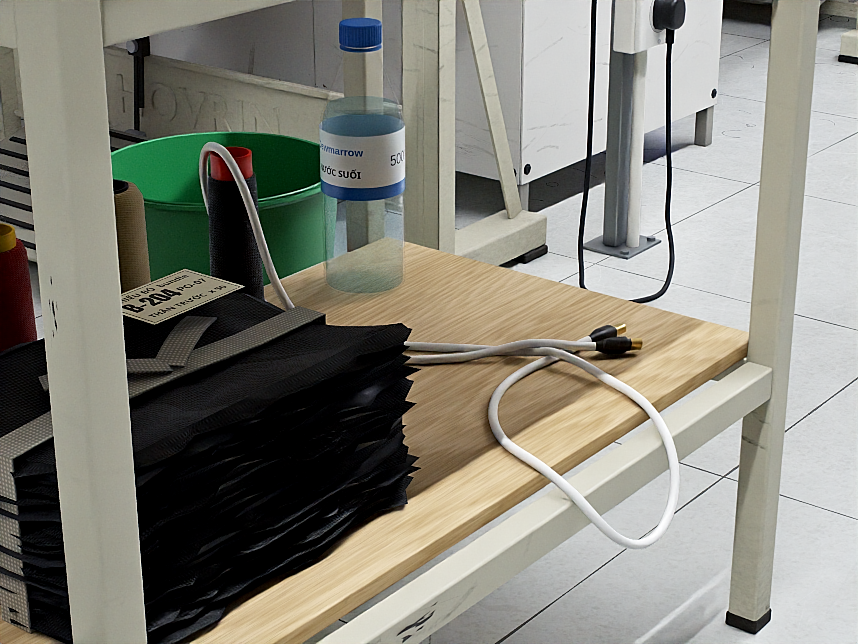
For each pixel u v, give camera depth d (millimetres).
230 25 2426
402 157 1332
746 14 3414
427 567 1438
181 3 709
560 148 2246
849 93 2852
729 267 2094
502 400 1177
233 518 912
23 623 908
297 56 2364
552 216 2272
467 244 2023
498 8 2131
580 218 2042
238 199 1210
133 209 1137
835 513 1522
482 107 2192
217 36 2448
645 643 1330
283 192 1668
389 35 2252
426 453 1103
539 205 2314
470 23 1949
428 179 1939
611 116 2094
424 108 1912
